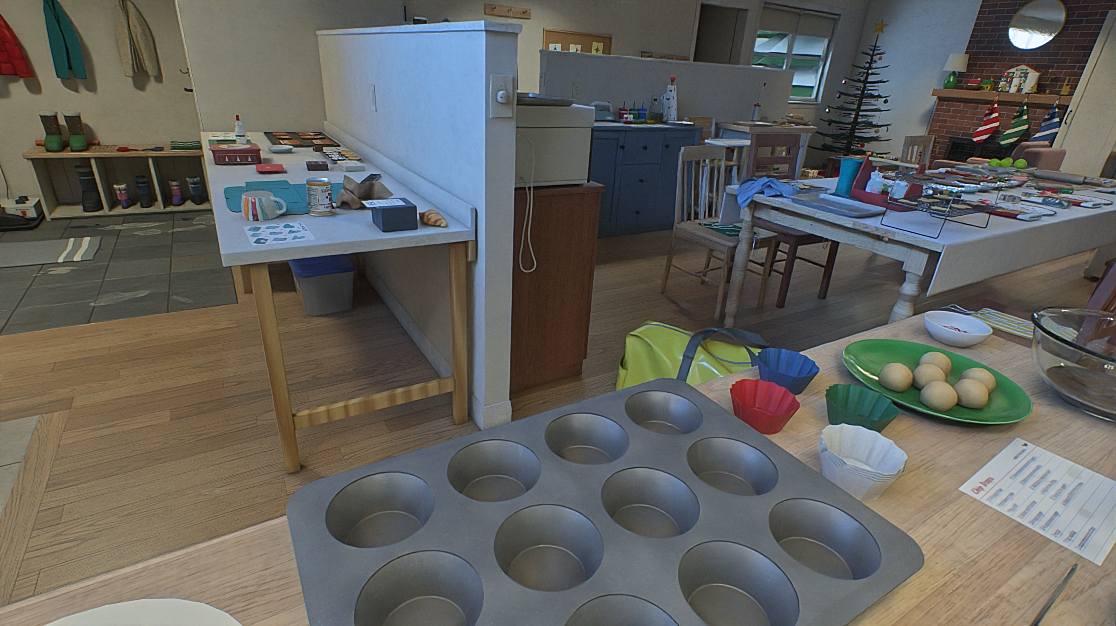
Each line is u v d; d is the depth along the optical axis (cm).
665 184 457.9
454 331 190.6
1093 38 622.7
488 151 163.7
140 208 427.9
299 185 215.1
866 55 830.9
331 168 251.4
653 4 629.9
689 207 491.3
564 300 225.1
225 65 323.6
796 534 45.3
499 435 50.0
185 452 184.2
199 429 195.5
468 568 37.2
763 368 66.4
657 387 59.2
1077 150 607.9
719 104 514.0
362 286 323.4
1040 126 650.9
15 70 381.0
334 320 280.4
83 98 411.7
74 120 396.9
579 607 34.7
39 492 164.9
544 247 210.1
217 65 321.7
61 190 422.7
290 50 337.3
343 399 217.4
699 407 56.2
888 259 439.9
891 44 799.3
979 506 50.4
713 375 200.1
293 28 334.0
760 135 332.0
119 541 150.5
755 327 304.4
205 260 346.2
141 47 410.4
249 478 174.9
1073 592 42.4
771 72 533.3
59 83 402.2
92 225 395.0
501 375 198.3
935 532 47.1
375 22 355.3
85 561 144.3
